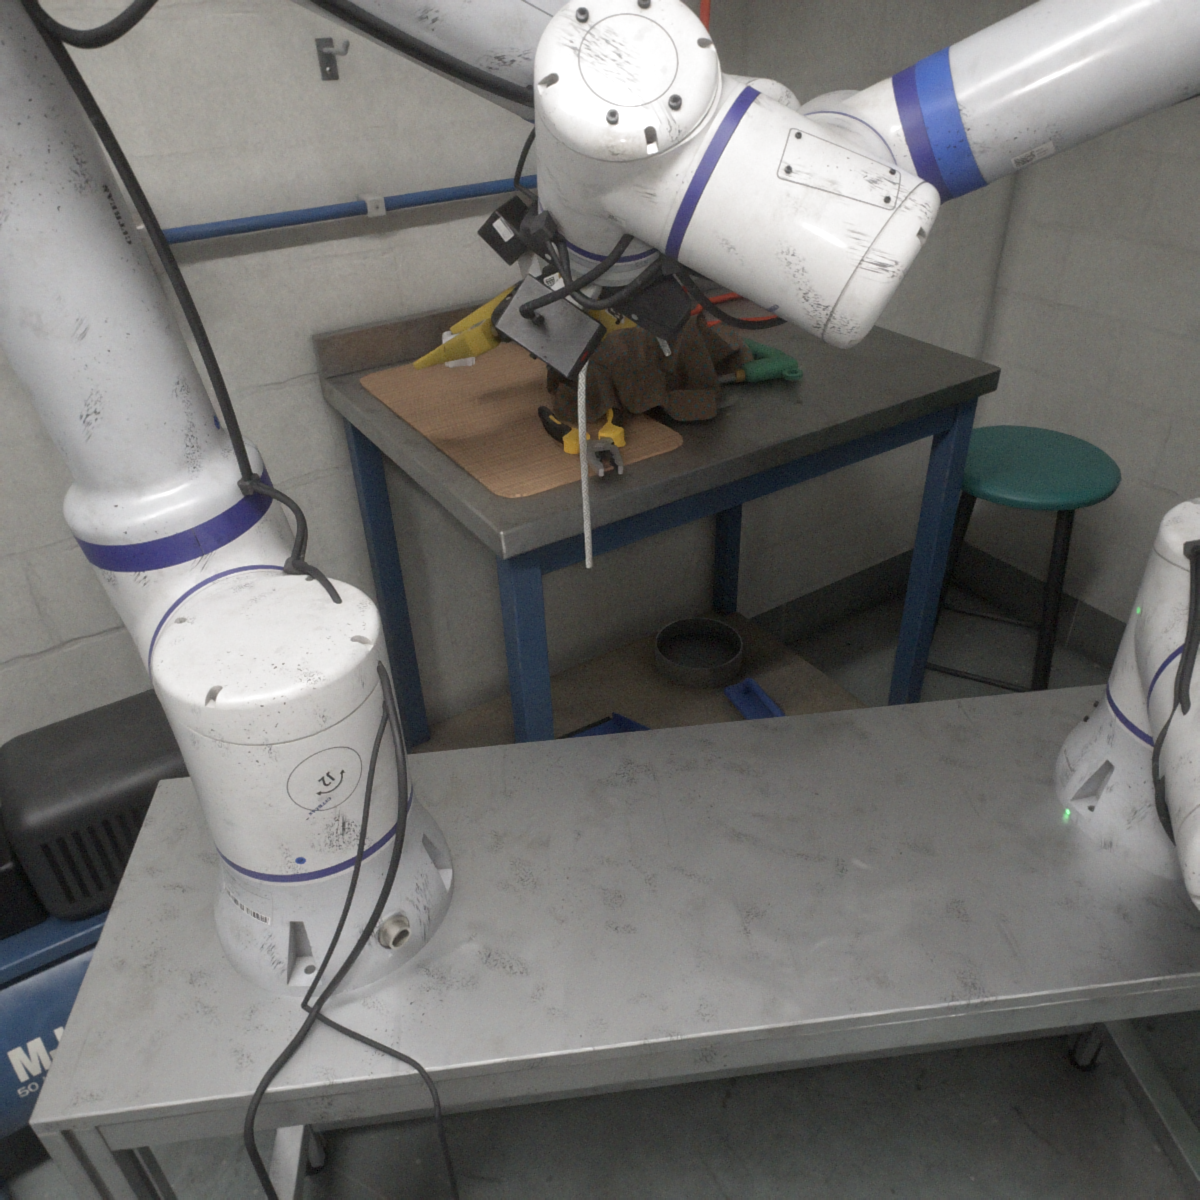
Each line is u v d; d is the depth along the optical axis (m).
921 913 0.807
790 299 0.544
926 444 2.246
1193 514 0.781
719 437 1.164
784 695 1.811
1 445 1.207
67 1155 0.711
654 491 1.077
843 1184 1.299
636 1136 1.360
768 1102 1.394
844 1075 1.423
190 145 1.172
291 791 0.669
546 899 0.831
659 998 0.749
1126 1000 0.765
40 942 1.160
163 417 0.714
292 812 0.679
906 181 0.521
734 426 1.190
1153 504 1.978
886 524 2.303
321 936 0.740
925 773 0.943
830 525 2.188
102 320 0.662
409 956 0.783
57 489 1.265
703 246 0.542
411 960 0.784
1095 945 0.776
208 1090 0.699
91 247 0.642
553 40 0.507
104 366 0.675
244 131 1.196
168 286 1.228
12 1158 1.365
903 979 0.756
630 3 0.511
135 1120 0.698
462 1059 0.712
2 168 0.595
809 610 2.290
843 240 0.514
